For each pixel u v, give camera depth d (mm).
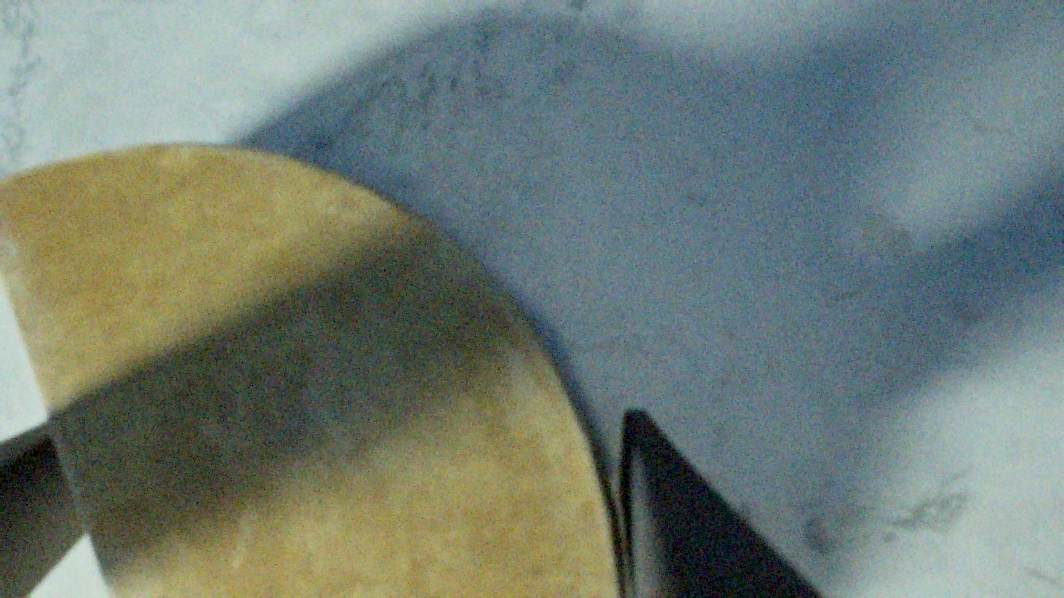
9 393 132
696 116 139
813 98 138
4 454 97
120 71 149
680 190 135
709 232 133
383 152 141
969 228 130
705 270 131
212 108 146
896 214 131
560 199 136
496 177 138
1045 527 116
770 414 124
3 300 137
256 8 151
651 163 137
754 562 74
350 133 142
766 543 78
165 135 145
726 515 83
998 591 114
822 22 143
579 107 141
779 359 126
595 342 129
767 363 126
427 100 143
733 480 121
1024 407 121
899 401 123
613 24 145
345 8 150
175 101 146
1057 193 131
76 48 151
